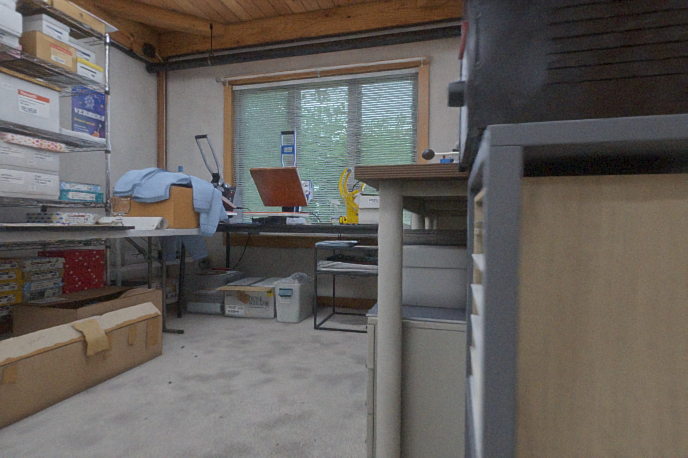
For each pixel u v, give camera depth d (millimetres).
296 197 3064
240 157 3898
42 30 2194
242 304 3200
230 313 3218
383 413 935
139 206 2573
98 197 2518
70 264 2346
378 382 947
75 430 1443
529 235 406
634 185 380
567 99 414
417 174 856
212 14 3643
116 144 3570
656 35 390
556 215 399
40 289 2166
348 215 3248
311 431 1451
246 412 1592
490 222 358
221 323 3000
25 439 1381
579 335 395
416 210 1513
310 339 2606
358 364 2149
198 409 1614
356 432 1447
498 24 431
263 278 3573
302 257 3723
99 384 1854
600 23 404
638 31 395
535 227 404
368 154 3544
